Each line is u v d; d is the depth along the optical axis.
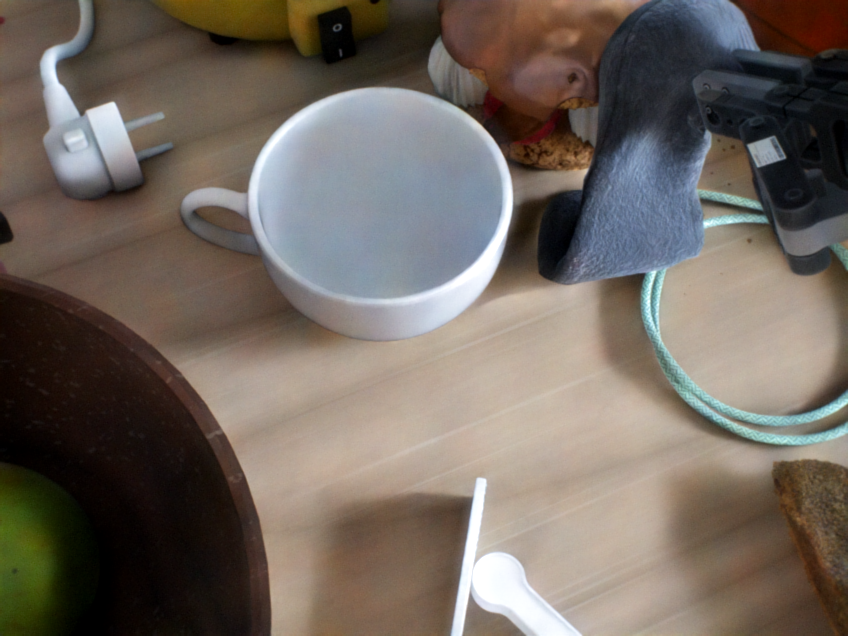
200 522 0.373
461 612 0.405
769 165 0.356
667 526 0.442
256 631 0.318
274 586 0.430
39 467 0.416
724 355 0.476
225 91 0.539
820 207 0.342
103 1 0.564
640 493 0.448
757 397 0.468
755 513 0.445
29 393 0.402
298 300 0.435
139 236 0.501
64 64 0.545
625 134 0.436
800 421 0.458
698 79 0.420
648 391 0.469
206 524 0.370
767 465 0.454
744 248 0.501
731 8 0.433
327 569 0.433
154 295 0.487
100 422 0.396
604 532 0.441
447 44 0.473
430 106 0.463
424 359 0.474
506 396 0.467
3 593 0.351
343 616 0.425
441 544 0.438
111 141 0.479
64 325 0.374
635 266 0.469
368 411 0.463
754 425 0.462
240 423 0.460
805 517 0.426
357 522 0.442
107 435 0.398
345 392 0.467
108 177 0.486
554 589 0.430
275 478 0.450
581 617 0.425
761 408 0.465
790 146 0.359
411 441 0.457
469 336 0.480
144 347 0.358
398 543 0.438
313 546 0.437
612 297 0.489
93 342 0.373
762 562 0.436
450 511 0.444
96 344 0.373
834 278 0.494
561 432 0.460
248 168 0.518
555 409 0.464
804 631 0.424
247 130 0.528
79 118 0.488
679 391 0.464
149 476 0.393
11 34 0.554
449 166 0.484
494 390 0.468
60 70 0.544
